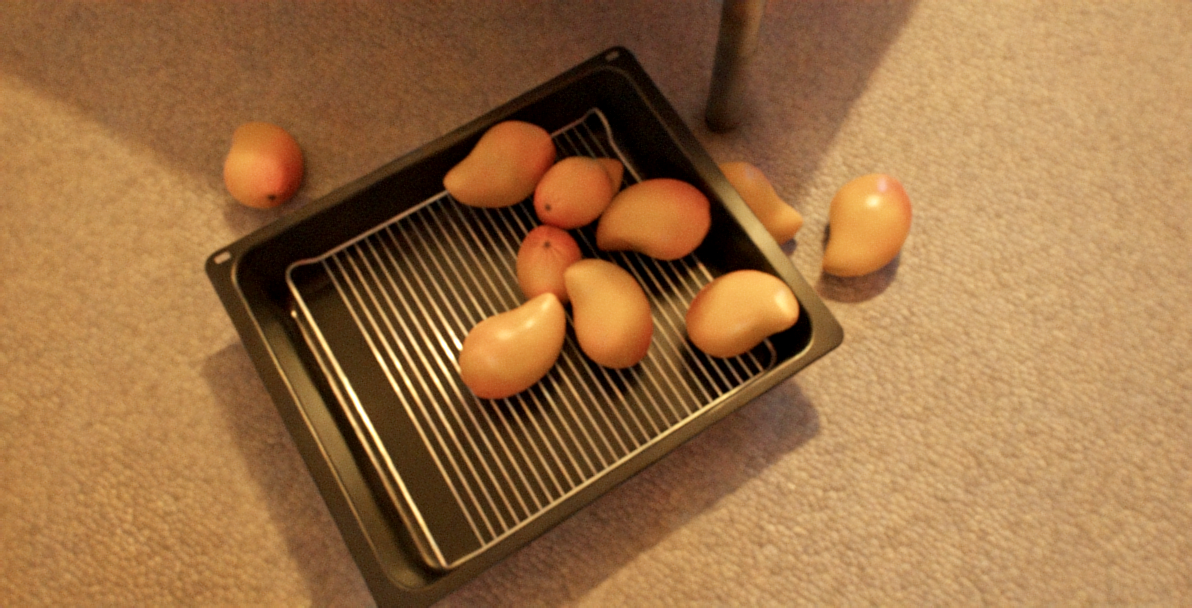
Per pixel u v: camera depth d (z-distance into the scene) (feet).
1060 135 3.047
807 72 3.167
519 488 2.669
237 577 2.647
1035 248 2.912
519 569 2.625
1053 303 2.847
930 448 2.705
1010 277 2.881
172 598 2.634
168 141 3.157
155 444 2.791
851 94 3.130
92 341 2.913
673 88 3.165
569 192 2.601
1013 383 2.764
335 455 2.465
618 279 2.548
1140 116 3.061
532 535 2.330
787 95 3.138
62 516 2.726
